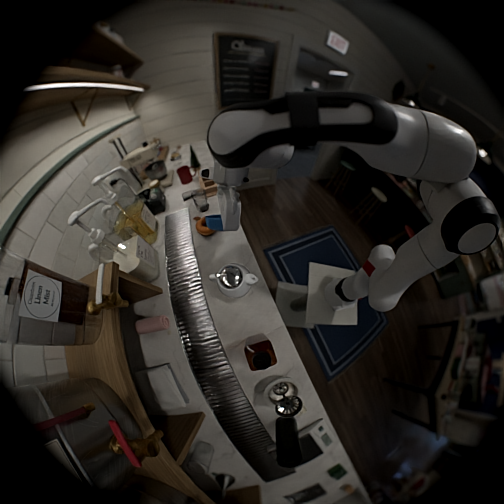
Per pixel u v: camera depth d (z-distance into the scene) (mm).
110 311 149
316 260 1531
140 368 262
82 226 148
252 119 105
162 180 629
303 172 2458
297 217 1812
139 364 268
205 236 519
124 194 496
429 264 164
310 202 1999
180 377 282
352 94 56
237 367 326
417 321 1199
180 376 284
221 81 573
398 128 61
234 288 334
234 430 211
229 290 331
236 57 384
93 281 163
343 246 1667
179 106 650
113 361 109
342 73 1178
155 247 477
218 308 405
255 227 1668
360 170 1769
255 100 848
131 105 392
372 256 387
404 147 73
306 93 72
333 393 856
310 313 600
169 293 406
